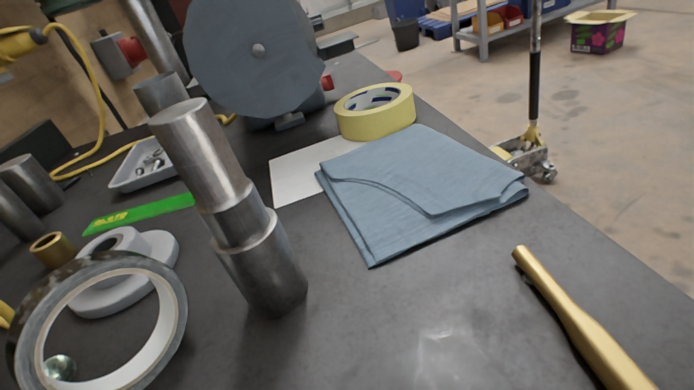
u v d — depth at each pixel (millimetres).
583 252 244
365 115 443
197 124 197
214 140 207
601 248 243
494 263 257
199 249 374
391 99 512
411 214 315
